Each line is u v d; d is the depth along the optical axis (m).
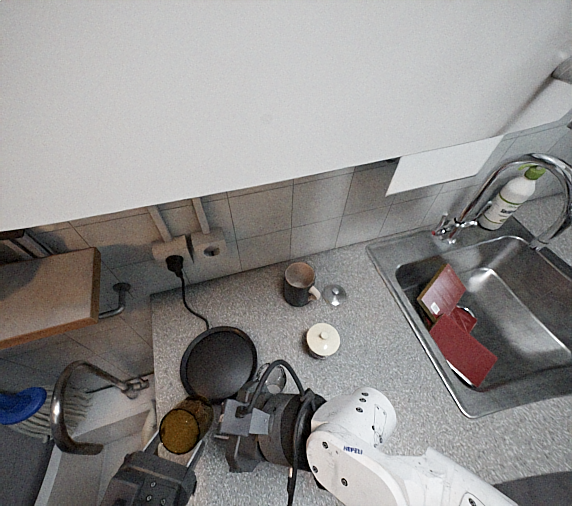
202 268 0.832
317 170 0.234
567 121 0.814
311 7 0.151
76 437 1.188
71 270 0.582
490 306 1.032
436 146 0.254
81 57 0.141
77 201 0.195
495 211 0.957
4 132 0.157
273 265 0.919
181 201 0.630
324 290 0.865
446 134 0.246
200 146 0.189
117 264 0.721
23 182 0.177
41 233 0.594
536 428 0.693
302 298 0.792
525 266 1.007
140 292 0.834
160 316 0.819
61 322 0.523
